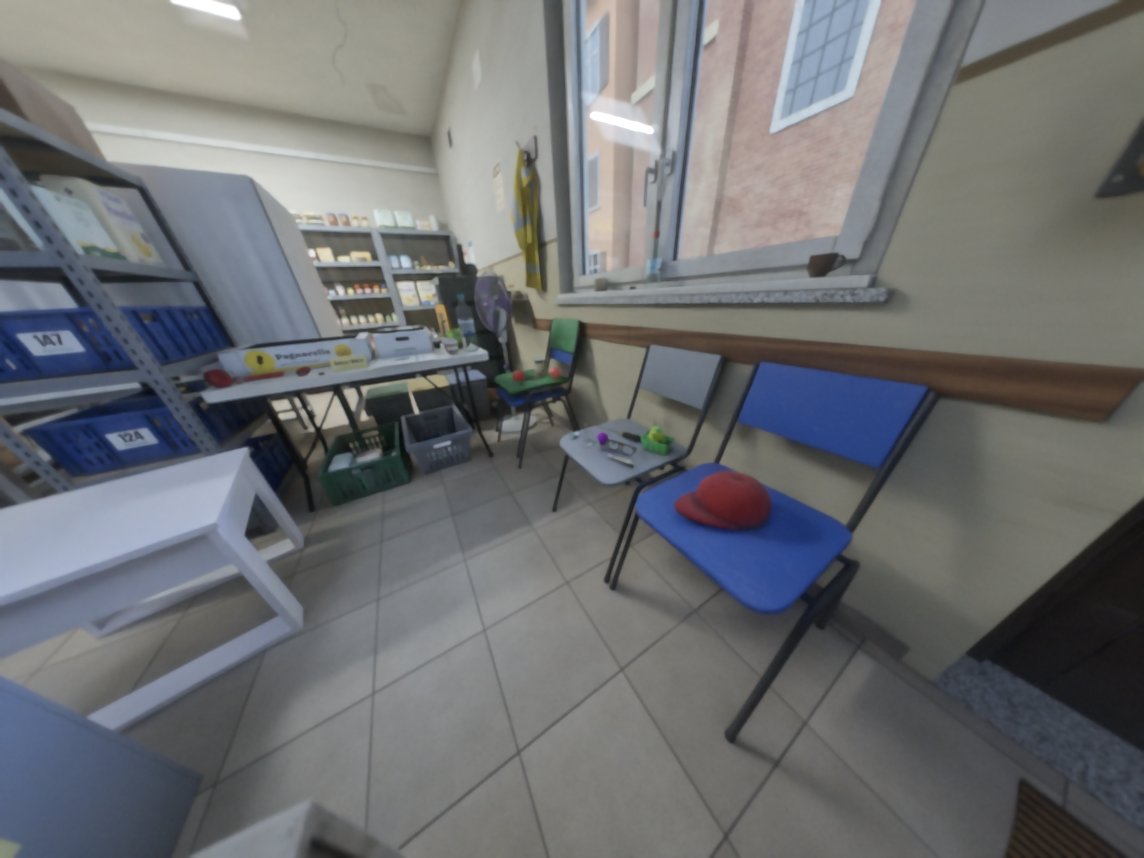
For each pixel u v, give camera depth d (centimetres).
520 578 112.2
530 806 61.8
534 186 180.2
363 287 387.8
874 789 61.4
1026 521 57.2
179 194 139.6
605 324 155.1
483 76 201.6
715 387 101.8
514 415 243.7
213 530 76.2
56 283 123.5
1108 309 45.4
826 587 60.3
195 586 114.1
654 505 82.8
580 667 84.3
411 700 79.5
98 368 102.4
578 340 177.8
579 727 72.7
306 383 130.3
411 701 79.3
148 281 138.4
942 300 58.8
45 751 47.2
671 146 106.1
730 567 63.6
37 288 129.9
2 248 89.2
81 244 96.6
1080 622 65.9
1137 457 46.5
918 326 62.5
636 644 89.0
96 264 95.4
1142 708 62.2
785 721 71.6
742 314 93.6
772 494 83.8
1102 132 42.5
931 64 57.2
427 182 380.4
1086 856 52.7
